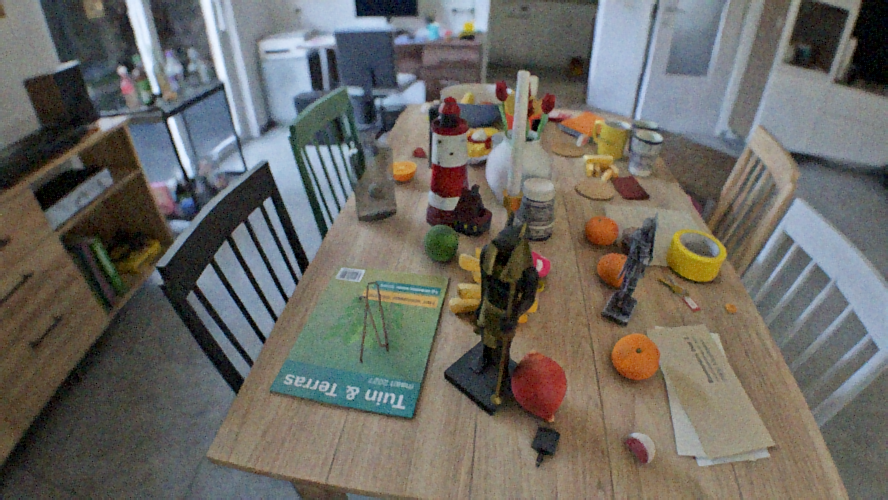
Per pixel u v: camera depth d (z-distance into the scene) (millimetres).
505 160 839
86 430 1218
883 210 2464
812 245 695
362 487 449
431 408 534
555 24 4851
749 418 492
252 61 3062
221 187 2325
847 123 2712
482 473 463
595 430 502
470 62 2775
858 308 568
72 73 1303
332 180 2648
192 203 2070
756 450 458
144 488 1085
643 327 639
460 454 483
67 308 1273
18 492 997
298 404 536
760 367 563
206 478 1134
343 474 461
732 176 1224
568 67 5233
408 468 469
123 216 1816
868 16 2349
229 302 1759
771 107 2792
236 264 1971
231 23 2731
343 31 2440
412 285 718
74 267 1299
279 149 3094
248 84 3060
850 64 2458
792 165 867
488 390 538
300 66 3097
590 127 1265
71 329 1292
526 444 491
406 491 446
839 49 2381
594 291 708
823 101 2657
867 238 2153
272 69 3130
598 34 3110
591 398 540
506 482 453
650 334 620
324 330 636
